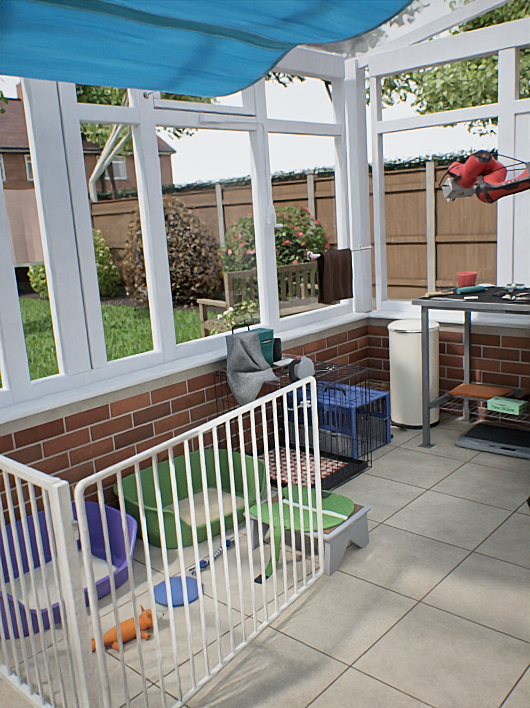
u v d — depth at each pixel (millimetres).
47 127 2647
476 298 3284
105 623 2170
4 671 1856
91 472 2833
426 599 2184
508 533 2573
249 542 1936
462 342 3888
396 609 2142
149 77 2371
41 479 1432
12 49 1911
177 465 3107
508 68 3505
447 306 3255
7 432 2535
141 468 3034
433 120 3851
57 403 2651
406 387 3783
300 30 2194
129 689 1855
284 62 3635
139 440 3009
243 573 2419
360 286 4405
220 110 3336
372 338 4310
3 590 1732
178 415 3170
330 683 1828
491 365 3793
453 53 3679
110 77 2291
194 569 2416
